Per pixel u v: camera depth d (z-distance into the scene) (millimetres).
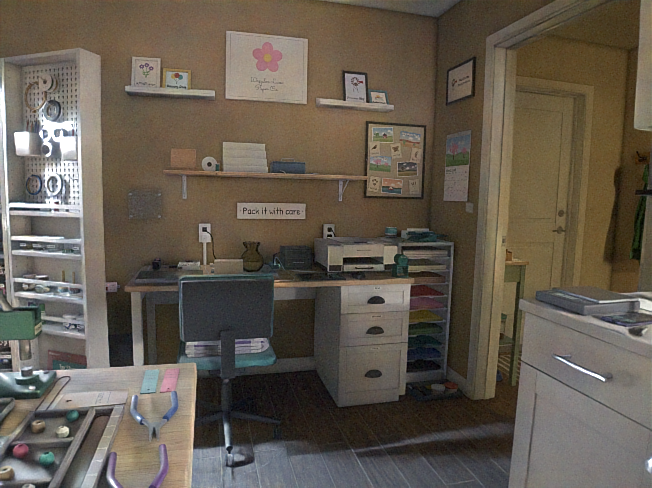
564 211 3538
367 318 2415
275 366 2950
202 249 2754
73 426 540
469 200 2641
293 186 2852
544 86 3227
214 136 2693
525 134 3364
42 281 1940
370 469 1915
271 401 2544
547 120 3401
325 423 2307
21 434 512
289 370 2978
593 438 1058
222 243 2781
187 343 1949
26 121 1988
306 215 2896
